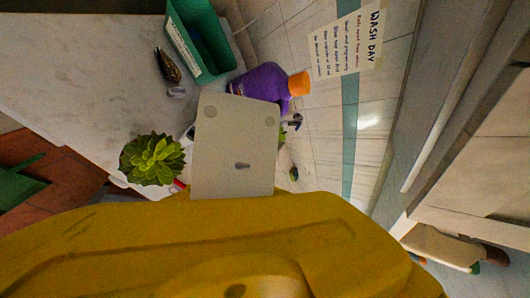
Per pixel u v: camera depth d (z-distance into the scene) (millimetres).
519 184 112
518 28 78
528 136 92
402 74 286
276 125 125
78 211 57
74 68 179
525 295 280
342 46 316
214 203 81
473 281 410
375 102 358
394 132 370
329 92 417
